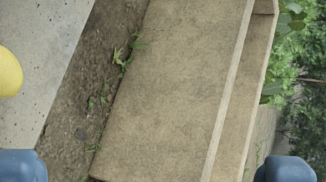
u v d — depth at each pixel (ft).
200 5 6.924
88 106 6.116
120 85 6.893
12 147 1.528
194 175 5.607
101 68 6.314
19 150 0.375
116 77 6.784
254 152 22.568
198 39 6.620
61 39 1.698
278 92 11.845
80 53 5.717
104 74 6.418
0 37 1.387
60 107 5.485
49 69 1.655
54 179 5.601
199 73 6.318
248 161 21.114
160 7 7.304
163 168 5.856
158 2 7.382
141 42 7.124
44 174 0.383
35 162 0.378
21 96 1.524
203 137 5.804
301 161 0.373
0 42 1.390
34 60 1.562
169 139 6.026
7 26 1.409
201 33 6.649
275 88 11.782
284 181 0.356
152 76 6.686
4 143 1.484
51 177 5.532
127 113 6.568
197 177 5.575
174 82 6.444
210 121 5.870
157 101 6.421
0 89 1.244
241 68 9.224
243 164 8.372
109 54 6.466
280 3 12.046
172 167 5.802
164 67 6.663
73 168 5.992
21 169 0.350
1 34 1.389
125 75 6.944
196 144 5.802
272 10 9.303
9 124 1.490
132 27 7.046
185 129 5.986
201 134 5.839
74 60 5.609
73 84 5.671
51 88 1.688
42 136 5.232
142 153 6.116
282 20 11.003
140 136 6.266
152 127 6.246
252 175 23.149
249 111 8.675
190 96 6.202
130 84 6.809
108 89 6.599
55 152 5.534
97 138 6.506
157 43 6.957
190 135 5.907
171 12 7.137
